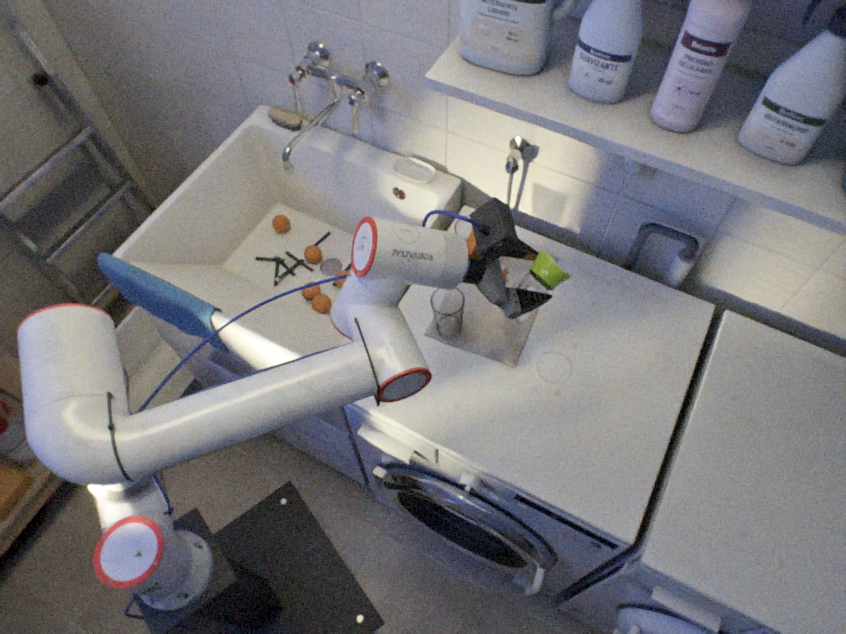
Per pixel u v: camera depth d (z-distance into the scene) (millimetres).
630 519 1041
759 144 796
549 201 1343
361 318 807
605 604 1387
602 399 1158
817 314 1216
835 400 1151
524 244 918
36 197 1929
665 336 1227
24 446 1655
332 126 1507
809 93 711
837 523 1032
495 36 855
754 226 1126
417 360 778
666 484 1082
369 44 1237
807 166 800
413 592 1764
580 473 1084
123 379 775
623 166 1125
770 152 795
